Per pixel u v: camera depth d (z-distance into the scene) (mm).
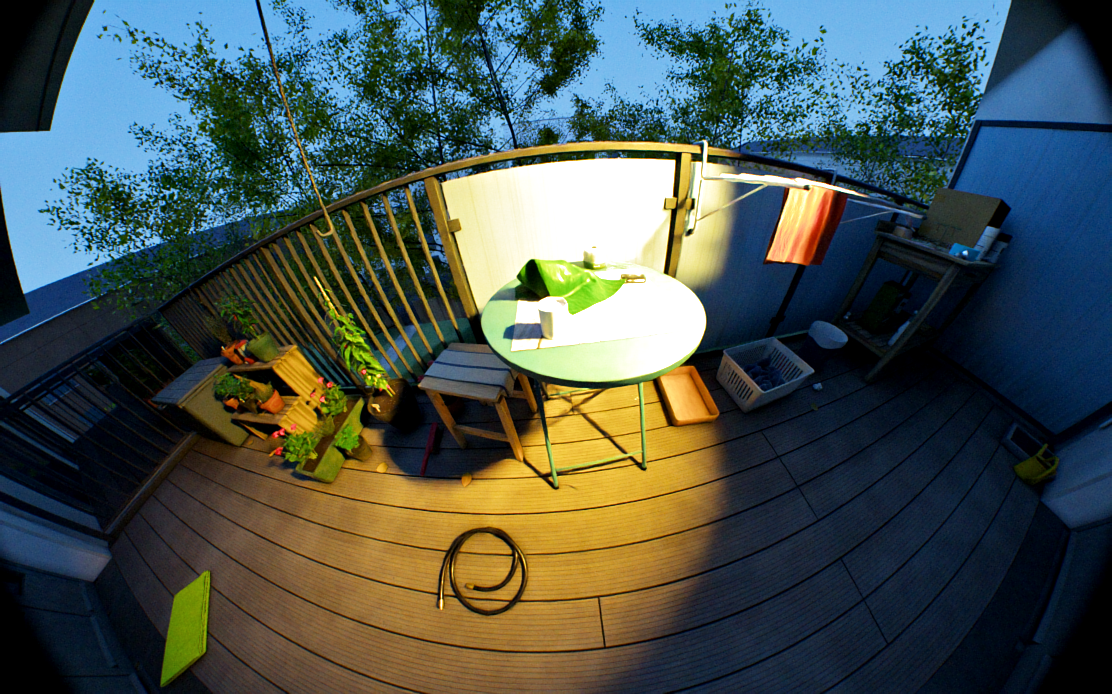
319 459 751
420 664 300
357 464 858
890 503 365
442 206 681
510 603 457
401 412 928
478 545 612
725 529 545
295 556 474
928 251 428
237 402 753
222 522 473
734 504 601
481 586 503
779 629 267
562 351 398
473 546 609
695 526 581
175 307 682
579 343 409
